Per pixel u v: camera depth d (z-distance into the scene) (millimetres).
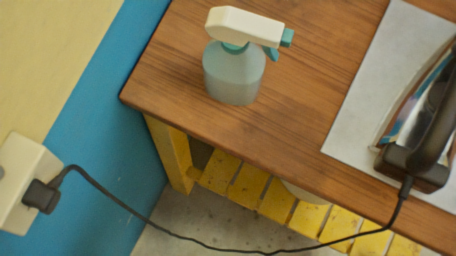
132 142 1183
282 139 929
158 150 1318
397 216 906
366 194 912
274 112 938
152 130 1160
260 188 1478
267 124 934
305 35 967
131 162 1247
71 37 698
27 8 578
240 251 1480
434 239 899
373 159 918
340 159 917
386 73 948
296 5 978
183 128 934
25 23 587
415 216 906
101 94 881
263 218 1742
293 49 961
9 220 650
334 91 947
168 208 1745
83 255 1219
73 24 688
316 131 933
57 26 653
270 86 947
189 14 972
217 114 936
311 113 939
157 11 951
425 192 881
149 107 937
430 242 898
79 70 764
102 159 1032
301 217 1464
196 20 970
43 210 647
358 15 976
